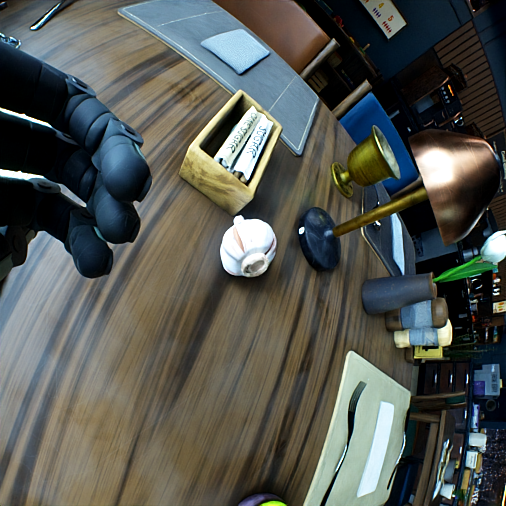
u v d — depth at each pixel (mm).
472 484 1040
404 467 944
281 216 256
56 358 106
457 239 125
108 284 140
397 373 374
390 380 338
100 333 129
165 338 156
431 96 1252
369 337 321
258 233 166
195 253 186
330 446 218
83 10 149
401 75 1547
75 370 112
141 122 179
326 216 279
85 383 114
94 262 57
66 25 135
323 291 271
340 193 359
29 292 103
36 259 110
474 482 1035
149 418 133
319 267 261
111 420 117
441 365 2140
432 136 116
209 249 195
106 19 169
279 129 230
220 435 159
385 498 279
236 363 184
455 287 2643
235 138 182
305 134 331
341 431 234
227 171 173
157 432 133
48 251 117
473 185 97
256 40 344
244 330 196
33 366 94
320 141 367
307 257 258
